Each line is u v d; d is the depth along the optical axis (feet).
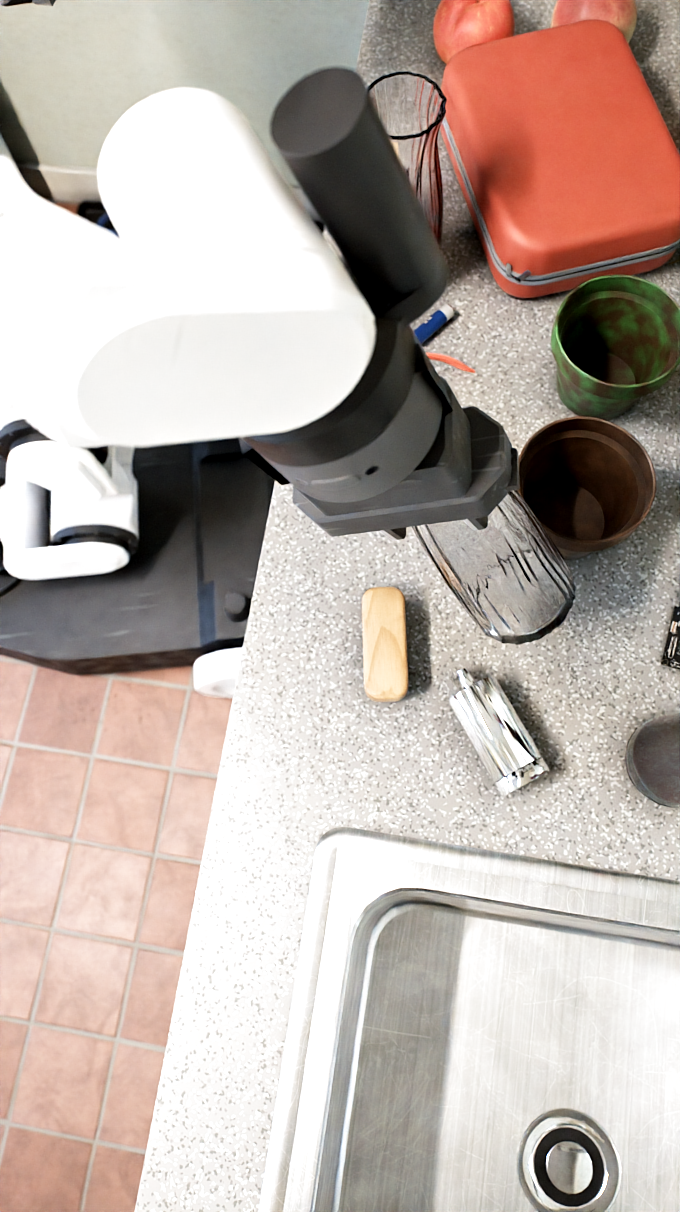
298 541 2.590
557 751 2.364
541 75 2.723
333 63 5.249
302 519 2.610
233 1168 2.113
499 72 2.735
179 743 5.442
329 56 5.208
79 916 5.164
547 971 2.711
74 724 5.514
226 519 5.189
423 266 1.101
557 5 2.929
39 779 5.422
